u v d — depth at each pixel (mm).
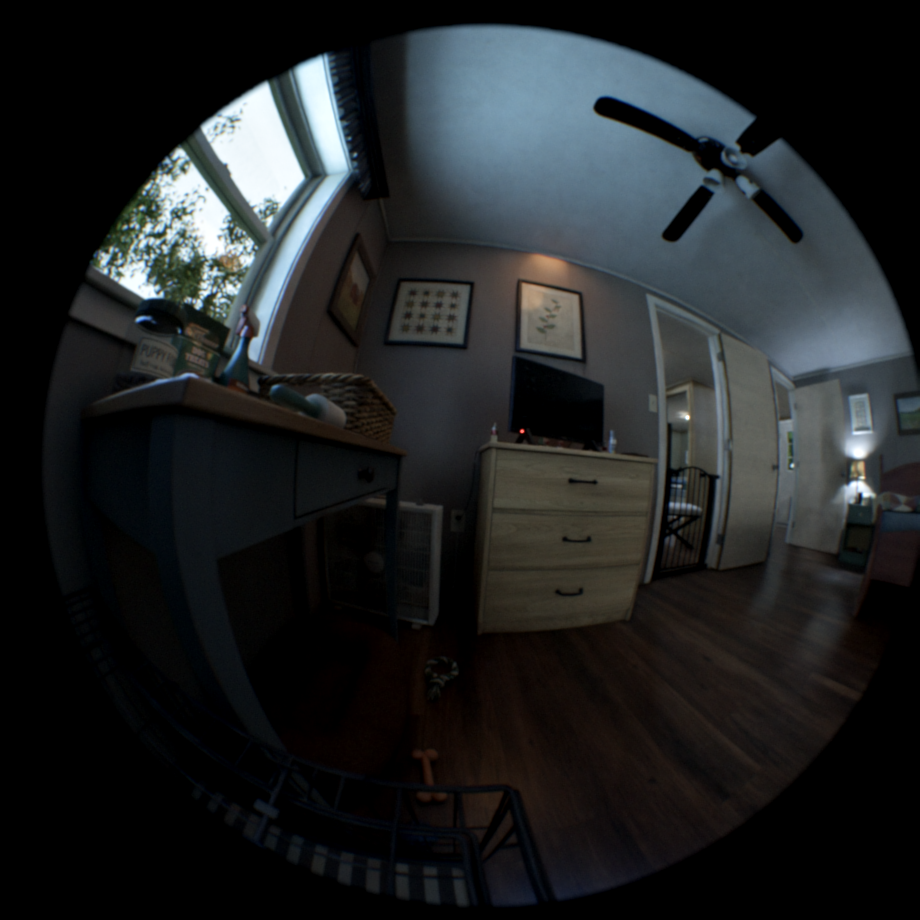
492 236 1359
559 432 1191
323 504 338
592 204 954
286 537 797
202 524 115
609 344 1505
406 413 1373
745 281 1026
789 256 530
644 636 932
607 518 1073
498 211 1128
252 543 182
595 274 1503
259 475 196
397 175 813
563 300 1467
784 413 3059
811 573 980
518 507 1030
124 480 83
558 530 1048
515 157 712
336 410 402
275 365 654
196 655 85
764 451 1560
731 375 1578
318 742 260
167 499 86
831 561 981
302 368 822
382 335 1354
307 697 447
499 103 369
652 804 153
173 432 88
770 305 1083
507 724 525
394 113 383
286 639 598
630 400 1518
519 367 1101
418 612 1033
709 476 1690
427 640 935
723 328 1664
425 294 1373
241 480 170
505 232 1312
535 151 657
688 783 167
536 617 1046
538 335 1447
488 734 484
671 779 208
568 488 1052
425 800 237
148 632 146
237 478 164
